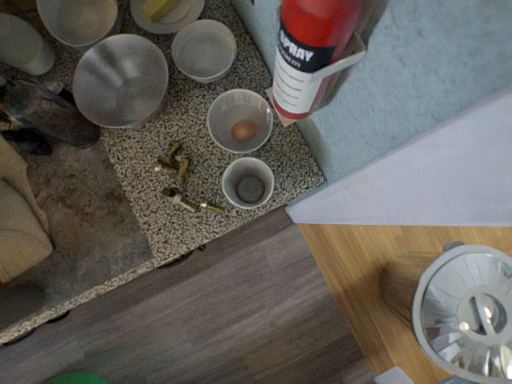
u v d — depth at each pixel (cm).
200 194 61.8
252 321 148.1
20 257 60.2
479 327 98.3
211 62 59.3
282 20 24.2
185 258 73.2
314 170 62.3
